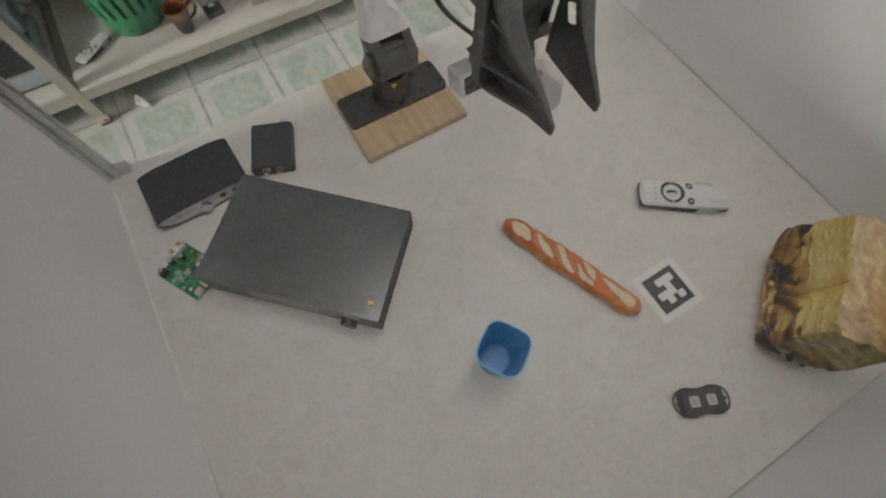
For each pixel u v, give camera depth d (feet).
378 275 2.044
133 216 2.380
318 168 2.507
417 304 2.207
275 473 1.912
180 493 1.635
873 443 1.654
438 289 2.238
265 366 2.084
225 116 5.631
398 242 2.108
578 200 2.443
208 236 2.339
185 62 5.971
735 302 2.226
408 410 2.015
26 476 1.102
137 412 1.642
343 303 1.991
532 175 2.503
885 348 1.690
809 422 2.011
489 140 2.592
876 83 2.008
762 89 2.475
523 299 2.222
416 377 2.072
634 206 2.432
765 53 2.368
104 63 5.186
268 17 5.507
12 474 1.071
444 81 2.655
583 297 2.229
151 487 1.505
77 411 1.369
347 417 2.001
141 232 2.344
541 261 2.302
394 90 2.467
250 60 5.995
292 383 2.056
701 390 2.020
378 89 2.483
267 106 2.673
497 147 2.574
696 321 2.187
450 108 2.618
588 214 2.410
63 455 1.237
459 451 1.952
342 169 2.506
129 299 2.005
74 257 1.773
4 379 1.185
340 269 2.053
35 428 1.197
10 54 4.906
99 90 5.159
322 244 2.101
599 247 2.336
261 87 5.818
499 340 2.084
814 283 1.924
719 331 2.169
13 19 4.853
